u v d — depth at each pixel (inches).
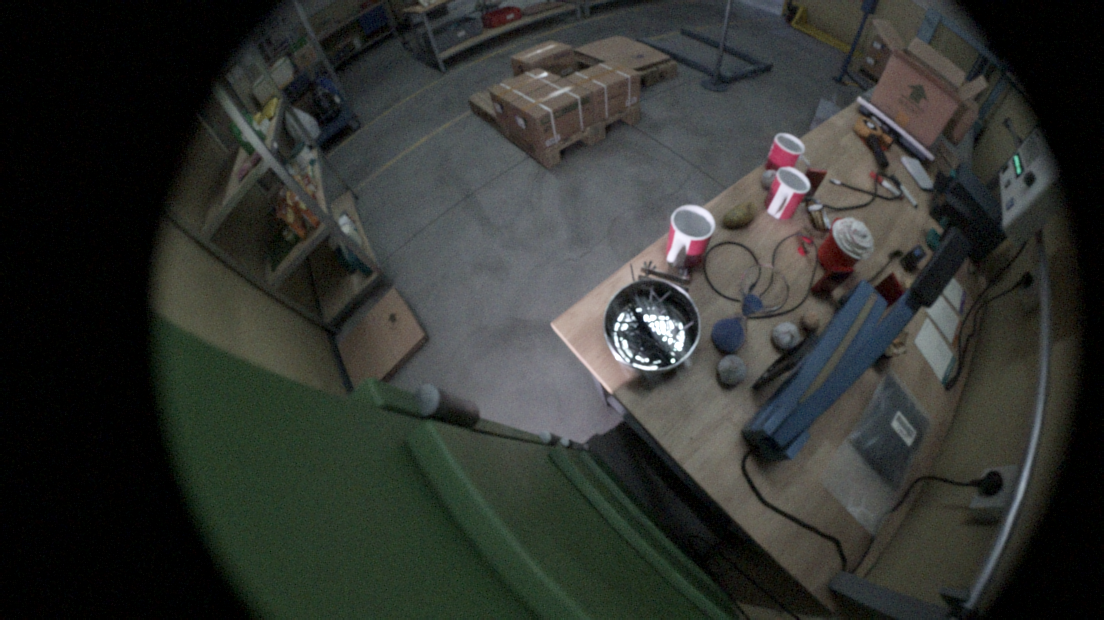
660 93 90.99
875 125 32.64
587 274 65.57
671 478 51.26
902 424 18.56
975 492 12.69
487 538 4.87
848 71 106.67
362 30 133.02
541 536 5.99
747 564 33.78
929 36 47.55
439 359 59.47
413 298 64.64
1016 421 12.29
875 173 30.21
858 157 32.17
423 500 4.67
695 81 94.83
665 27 118.23
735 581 32.06
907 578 12.89
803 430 17.28
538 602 4.43
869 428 19.17
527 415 55.56
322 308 59.27
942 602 8.50
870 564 16.39
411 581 2.87
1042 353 7.45
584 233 69.35
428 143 85.63
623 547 14.67
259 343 33.47
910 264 24.81
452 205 74.17
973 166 52.01
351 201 71.92
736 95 91.80
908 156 33.54
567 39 112.63
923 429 18.80
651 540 24.61
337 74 137.67
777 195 25.86
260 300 38.16
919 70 22.87
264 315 37.84
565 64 83.26
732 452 20.62
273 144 29.20
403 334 59.02
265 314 38.27
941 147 36.23
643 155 78.60
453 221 72.13
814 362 20.34
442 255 68.51
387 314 60.77
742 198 28.66
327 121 88.78
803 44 117.60
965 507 12.72
